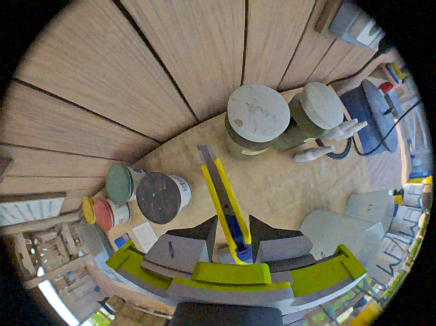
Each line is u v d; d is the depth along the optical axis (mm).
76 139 119
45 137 57
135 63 85
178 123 275
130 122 183
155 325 816
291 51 121
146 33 55
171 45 84
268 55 134
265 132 101
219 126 281
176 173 296
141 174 272
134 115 173
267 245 58
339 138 199
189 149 292
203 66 138
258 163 263
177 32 69
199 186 284
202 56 118
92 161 206
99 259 322
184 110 235
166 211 192
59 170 130
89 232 331
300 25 56
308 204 234
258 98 102
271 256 52
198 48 102
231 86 210
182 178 274
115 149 230
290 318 537
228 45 107
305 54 123
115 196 218
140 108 166
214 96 227
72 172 175
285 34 82
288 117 97
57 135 78
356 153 198
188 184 276
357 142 196
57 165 116
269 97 100
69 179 184
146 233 308
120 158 281
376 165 676
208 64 136
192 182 288
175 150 299
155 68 108
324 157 228
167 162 302
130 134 216
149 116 199
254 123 102
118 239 335
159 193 195
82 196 333
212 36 87
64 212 329
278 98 98
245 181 266
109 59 59
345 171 210
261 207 257
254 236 83
